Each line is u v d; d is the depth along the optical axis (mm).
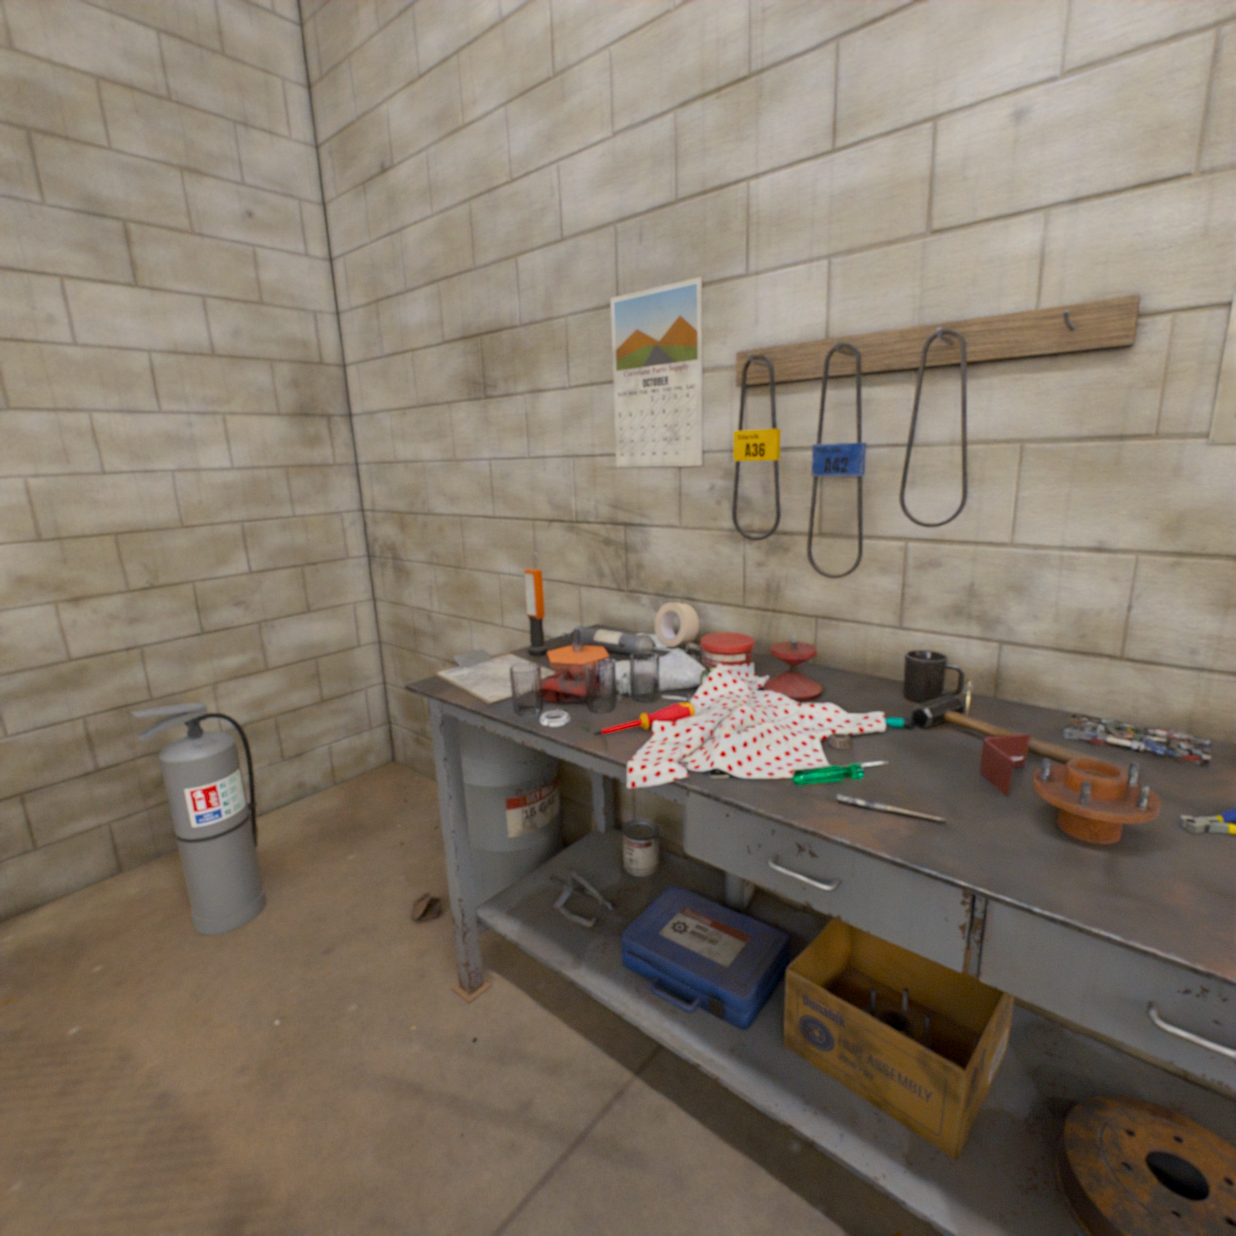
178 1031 1728
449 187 2166
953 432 1356
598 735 1280
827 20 1350
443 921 2103
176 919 2157
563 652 1760
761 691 1459
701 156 1584
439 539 2607
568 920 1769
